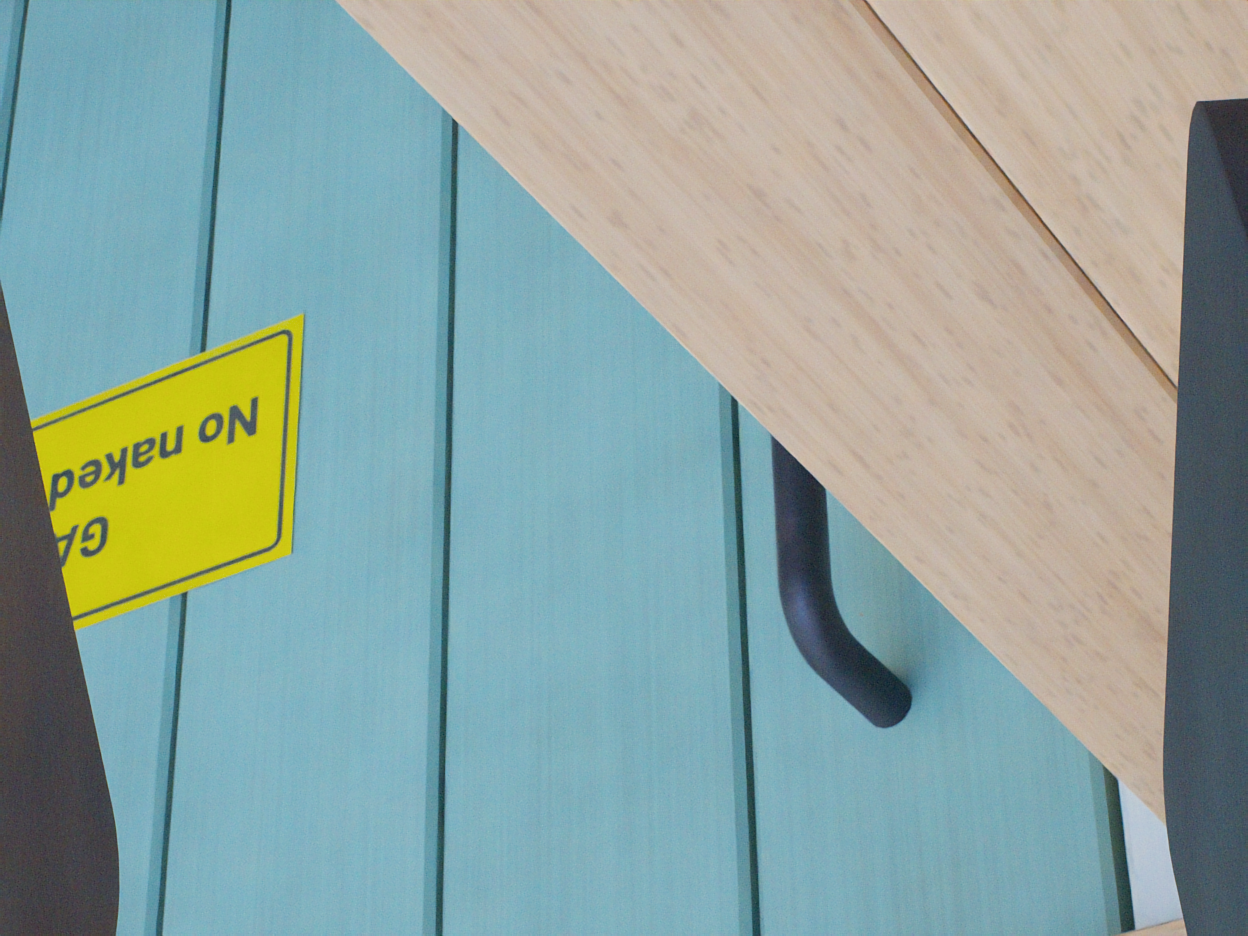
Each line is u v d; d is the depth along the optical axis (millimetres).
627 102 341
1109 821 636
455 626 754
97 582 829
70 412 869
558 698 726
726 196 354
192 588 808
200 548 814
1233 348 89
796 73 337
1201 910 102
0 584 95
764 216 357
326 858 739
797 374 381
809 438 392
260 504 810
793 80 338
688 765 696
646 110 342
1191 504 99
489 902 707
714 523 727
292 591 789
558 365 779
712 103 341
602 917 688
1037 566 417
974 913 639
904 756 667
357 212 847
